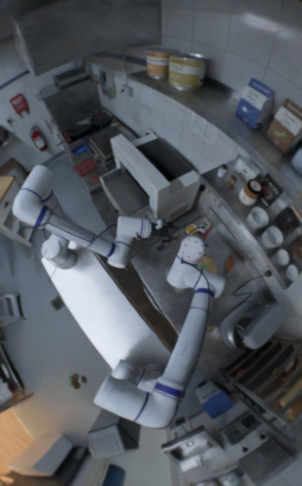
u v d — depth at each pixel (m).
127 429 1.138
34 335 1.927
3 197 1.551
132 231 0.923
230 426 0.881
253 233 0.653
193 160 1.110
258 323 0.787
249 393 0.702
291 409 0.434
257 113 0.382
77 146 1.622
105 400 0.417
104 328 1.281
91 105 1.724
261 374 0.838
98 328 1.281
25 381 1.711
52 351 1.867
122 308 1.324
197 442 0.919
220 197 0.710
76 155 1.613
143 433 1.502
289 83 0.276
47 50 0.340
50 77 1.435
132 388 0.470
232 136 0.455
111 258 0.984
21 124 1.818
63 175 2.672
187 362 0.531
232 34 0.255
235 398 1.419
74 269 1.427
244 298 1.145
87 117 1.752
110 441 0.931
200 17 0.248
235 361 1.236
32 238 2.340
